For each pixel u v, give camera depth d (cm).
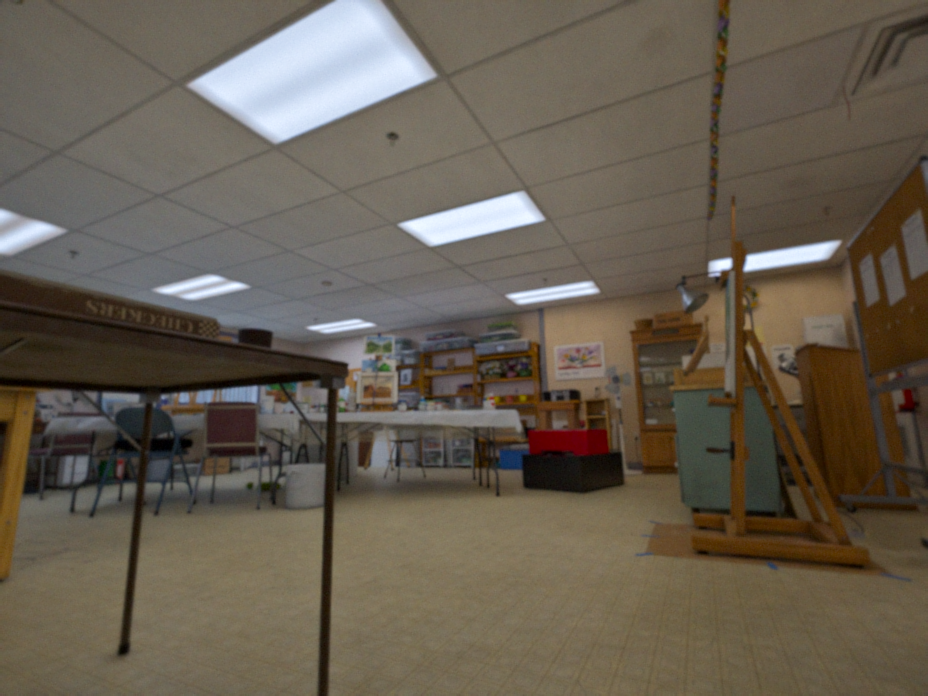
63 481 505.0
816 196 360.2
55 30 198.8
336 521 292.9
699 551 201.1
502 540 233.5
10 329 51.6
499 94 242.8
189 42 206.5
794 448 472.8
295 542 239.0
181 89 234.4
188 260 463.5
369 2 189.4
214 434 353.0
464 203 359.0
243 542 241.6
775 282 549.2
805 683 99.8
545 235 422.6
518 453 627.8
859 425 305.3
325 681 90.3
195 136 271.2
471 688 100.7
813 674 103.3
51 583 180.2
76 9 189.4
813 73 233.0
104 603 157.2
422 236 418.9
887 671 103.8
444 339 708.9
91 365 91.7
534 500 360.2
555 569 183.9
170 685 104.6
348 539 243.1
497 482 386.9
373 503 363.0
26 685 106.0
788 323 537.0
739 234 429.3
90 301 61.5
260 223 385.4
